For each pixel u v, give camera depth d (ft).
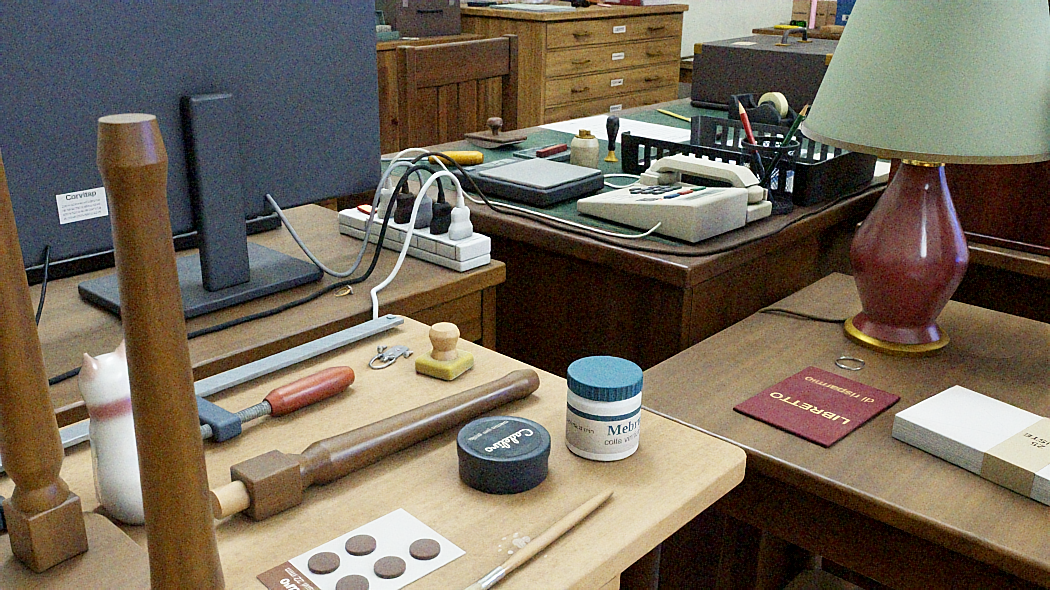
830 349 3.620
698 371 3.417
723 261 3.885
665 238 4.056
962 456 2.793
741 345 3.645
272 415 2.740
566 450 2.609
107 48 3.137
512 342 4.607
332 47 3.811
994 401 3.040
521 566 2.120
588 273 4.164
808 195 4.556
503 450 2.404
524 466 2.370
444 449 2.605
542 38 12.535
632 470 2.514
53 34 2.999
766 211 4.318
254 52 3.552
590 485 2.442
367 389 2.948
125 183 1.254
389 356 3.143
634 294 4.017
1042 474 2.620
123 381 2.186
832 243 4.932
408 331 3.391
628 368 2.584
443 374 3.001
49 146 3.072
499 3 13.991
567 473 2.496
